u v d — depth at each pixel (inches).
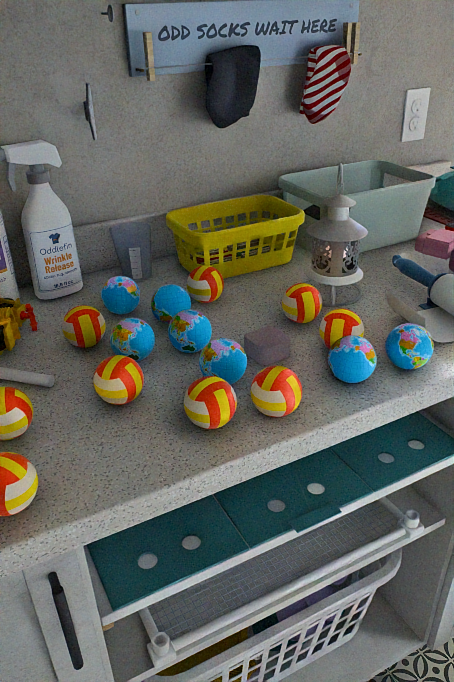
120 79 38.88
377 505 44.36
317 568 38.88
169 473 24.69
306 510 34.01
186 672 37.86
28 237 37.08
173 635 35.61
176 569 30.67
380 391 29.44
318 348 33.18
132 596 29.32
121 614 29.05
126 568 30.80
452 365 31.33
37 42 35.58
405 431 39.95
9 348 32.95
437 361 31.71
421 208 45.85
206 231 46.24
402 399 29.12
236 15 39.93
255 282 41.07
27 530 22.16
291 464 37.40
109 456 25.70
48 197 36.59
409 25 47.63
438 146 55.18
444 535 43.84
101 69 38.03
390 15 46.37
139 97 40.00
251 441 26.35
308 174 47.50
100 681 29.44
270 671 48.18
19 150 34.60
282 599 37.59
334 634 47.46
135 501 23.50
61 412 28.54
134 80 39.33
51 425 27.68
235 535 32.54
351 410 28.15
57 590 22.90
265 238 46.94
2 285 37.14
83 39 36.72
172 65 39.42
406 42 48.24
